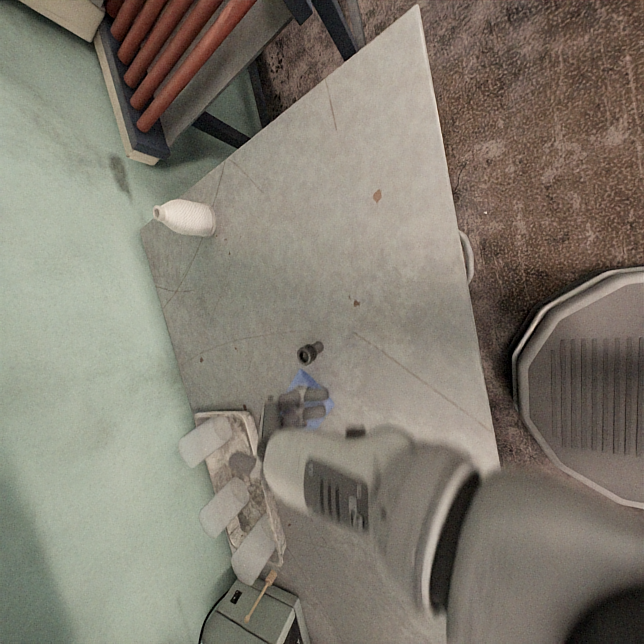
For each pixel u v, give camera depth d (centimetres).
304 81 119.2
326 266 44.2
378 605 53.2
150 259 69.6
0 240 48.7
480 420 36.9
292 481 15.4
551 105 82.0
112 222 65.5
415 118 33.7
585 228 83.6
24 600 44.7
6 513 44.5
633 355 65.5
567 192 84.0
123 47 58.8
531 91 83.6
